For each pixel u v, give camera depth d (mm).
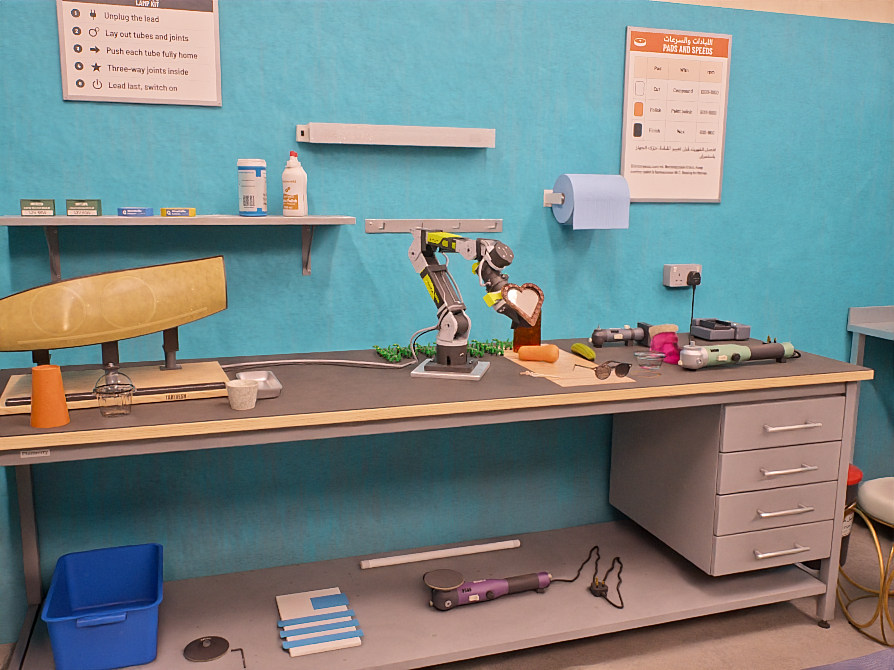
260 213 2452
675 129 3049
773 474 2497
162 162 2510
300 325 2733
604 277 3072
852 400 2608
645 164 3033
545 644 2629
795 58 3180
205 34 2477
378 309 2810
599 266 3057
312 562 2835
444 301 2425
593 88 2928
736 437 2482
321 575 2740
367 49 2651
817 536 2656
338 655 2272
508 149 2864
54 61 2371
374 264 2779
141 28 2418
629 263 3096
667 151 3054
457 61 2753
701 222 3168
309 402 2105
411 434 2928
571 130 2928
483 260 2270
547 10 2824
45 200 2298
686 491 2661
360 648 2308
